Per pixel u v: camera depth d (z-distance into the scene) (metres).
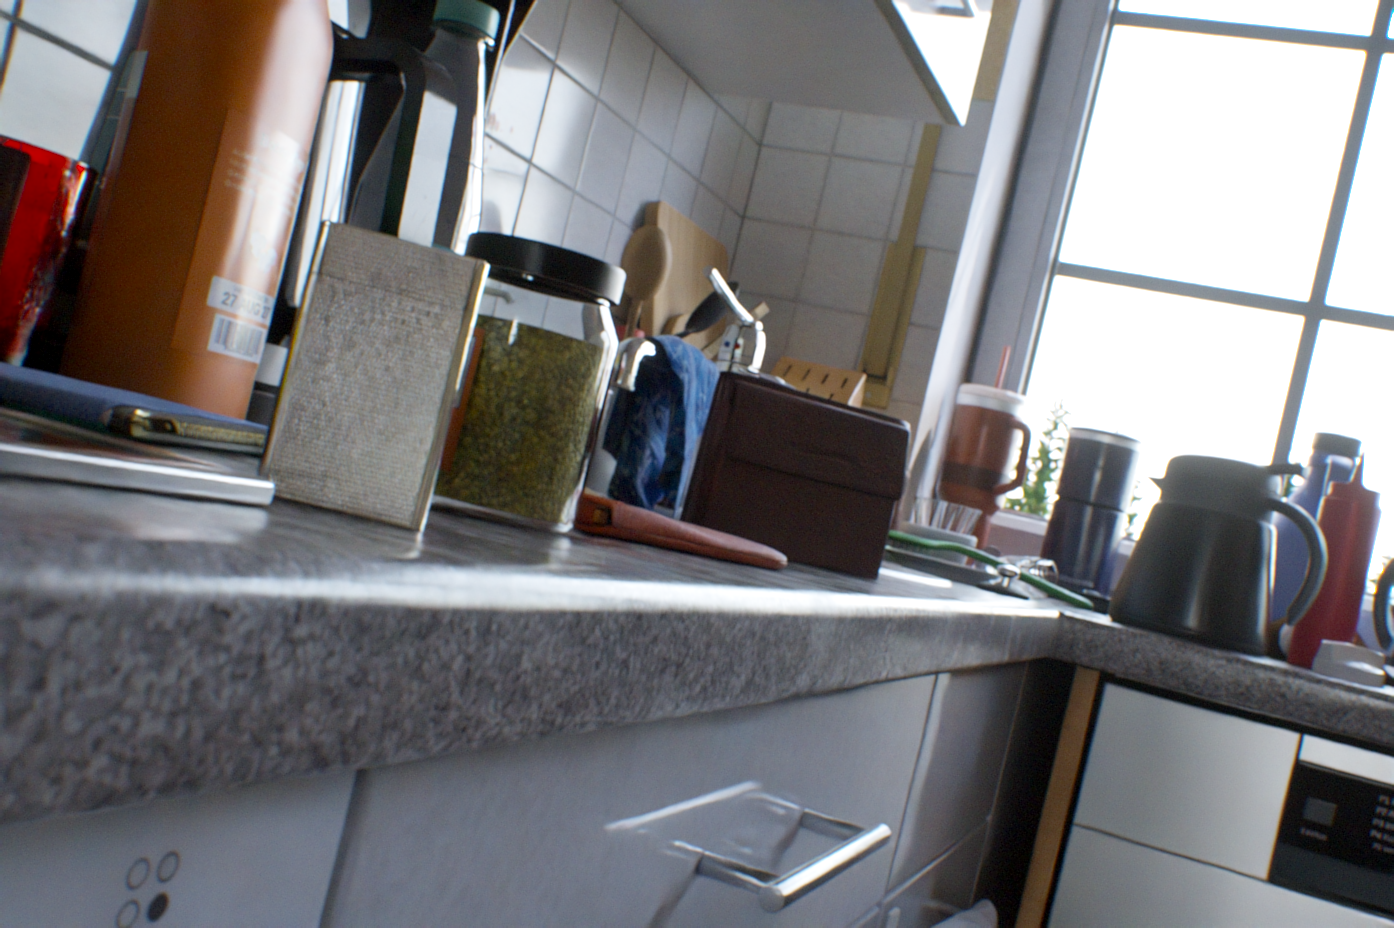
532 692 0.316
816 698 0.616
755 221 1.997
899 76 1.580
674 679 0.396
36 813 0.190
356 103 0.796
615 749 0.421
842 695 0.657
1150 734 1.210
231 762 0.224
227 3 0.574
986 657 0.890
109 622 0.193
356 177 1.025
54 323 0.724
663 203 1.720
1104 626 1.214
